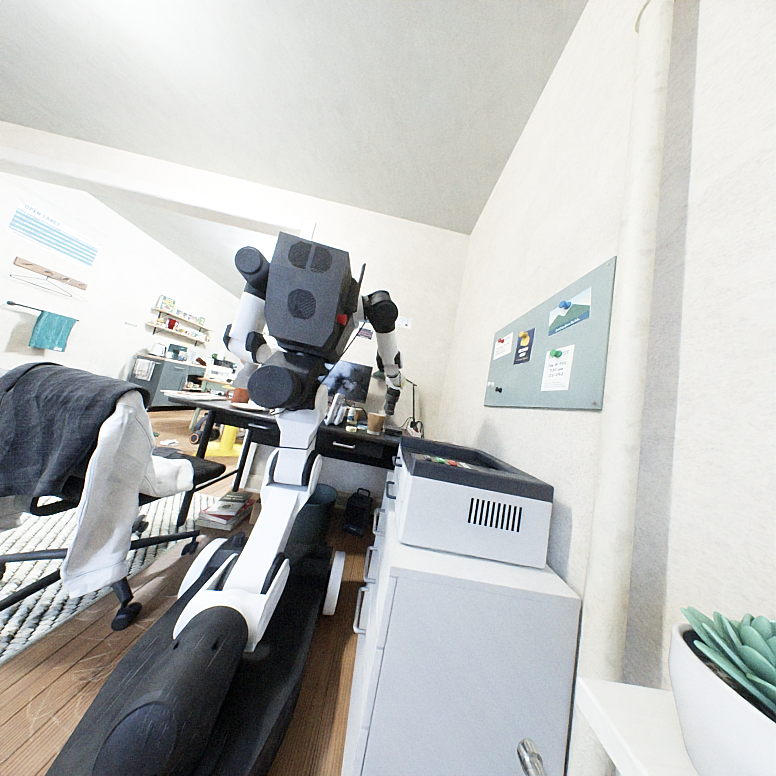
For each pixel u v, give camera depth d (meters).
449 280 1.840
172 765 0.314
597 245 0.528
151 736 0.309
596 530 0.328
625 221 0.383
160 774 0.303
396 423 1.696
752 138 0.303
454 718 0.351
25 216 2.028
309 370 0.549
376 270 1.808
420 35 0.934
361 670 0.466
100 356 2.742
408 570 0.366
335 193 1.759
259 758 0.397
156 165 1.777
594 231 0.546
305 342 0.563
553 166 0.795
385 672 0.351
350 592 0.922
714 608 0.255
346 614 0.826
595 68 0.671
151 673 0.360
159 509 1.176
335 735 0.529
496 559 0.430
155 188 1.746
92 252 2.493
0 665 0.528
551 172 0.800
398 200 1.707
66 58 1.259
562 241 0.660
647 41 0.415
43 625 0.615
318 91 1.176
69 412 0.554
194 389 3.686
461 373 1.363
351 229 1.829
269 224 1.800
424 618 0.363
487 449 0.852
